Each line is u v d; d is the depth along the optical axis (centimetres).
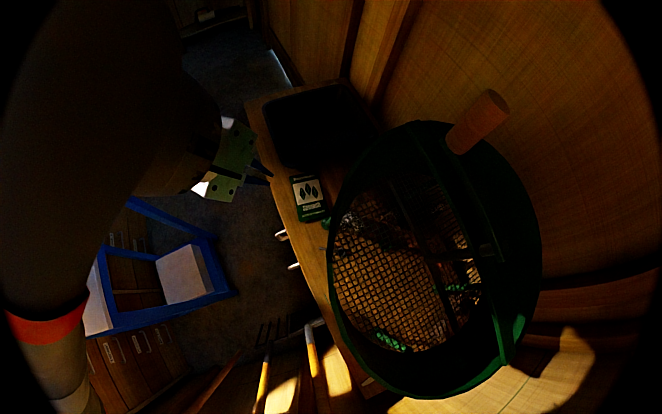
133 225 90.8
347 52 58.0
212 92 147.4
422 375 17.6
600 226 10.9
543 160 20.4
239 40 175.5
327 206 47.9
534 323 25.1
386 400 35.6
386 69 45.2
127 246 79.4
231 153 19.3
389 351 23.8
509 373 21.3
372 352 20.0
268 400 50.5
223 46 170.9
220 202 120.3
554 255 21.0
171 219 66.0
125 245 77.9
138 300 72.1
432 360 21.3
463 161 16.3
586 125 10.6
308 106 55.0
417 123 21.0
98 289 20.9
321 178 50.3
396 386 13.7
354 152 53.5
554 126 16.4
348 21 46.4
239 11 167.4
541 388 11.4
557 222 19.9
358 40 52.9
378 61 45.1
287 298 108.1
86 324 17.1
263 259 113.2
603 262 9.9
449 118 37.6
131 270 76.1
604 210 10.0
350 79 68.7
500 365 14.0
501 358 14.1
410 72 41.7
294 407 43.8
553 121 16.3
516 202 23.6
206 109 12.1
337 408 38.8
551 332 18.6
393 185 30.2
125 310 59.0
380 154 24.0
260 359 94.8
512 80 20.3
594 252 12.1
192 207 117.2
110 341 39.7
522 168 25.1
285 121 54.1
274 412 42.4
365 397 35.0
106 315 20.0
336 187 50.0
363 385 35.9
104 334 31.8
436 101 38.9
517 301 19.9
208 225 115.2
